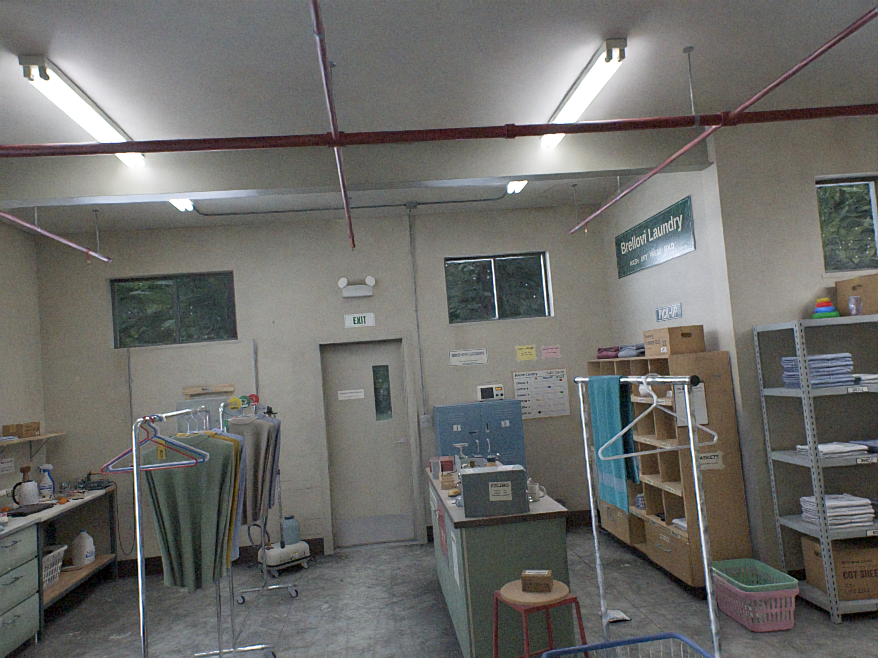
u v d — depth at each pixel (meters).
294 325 6.388
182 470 3.261
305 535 6.273
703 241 4.782
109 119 3.745
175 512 3.270
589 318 6.663
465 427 6.028
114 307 6.368
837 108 3.498
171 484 3.272
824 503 3.964
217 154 4.334
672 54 3.521
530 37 3.199
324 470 6.315
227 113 3.795
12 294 5.757
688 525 4.439
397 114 3.998
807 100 4.385
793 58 3.720
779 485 4.441
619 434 1.827
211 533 3.246
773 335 4.505
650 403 5.170
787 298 4.531
